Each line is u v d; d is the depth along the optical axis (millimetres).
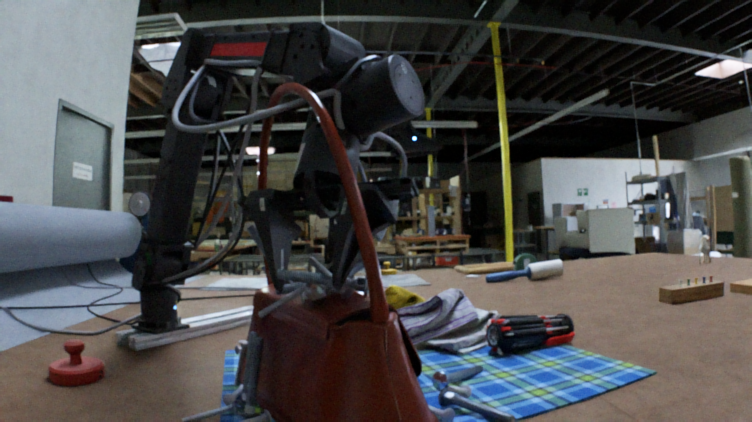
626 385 395
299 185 404
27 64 2246
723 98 12077
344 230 347
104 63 3303
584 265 1568
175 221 608
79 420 320
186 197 613
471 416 364
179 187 598
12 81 2112
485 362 522
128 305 922
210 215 9233
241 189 610
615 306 791
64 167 2802
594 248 7713
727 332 509
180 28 4587
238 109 12566
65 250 1053
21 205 894
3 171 2071
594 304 834
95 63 3147
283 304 406
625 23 7634
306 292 371
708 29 7594
